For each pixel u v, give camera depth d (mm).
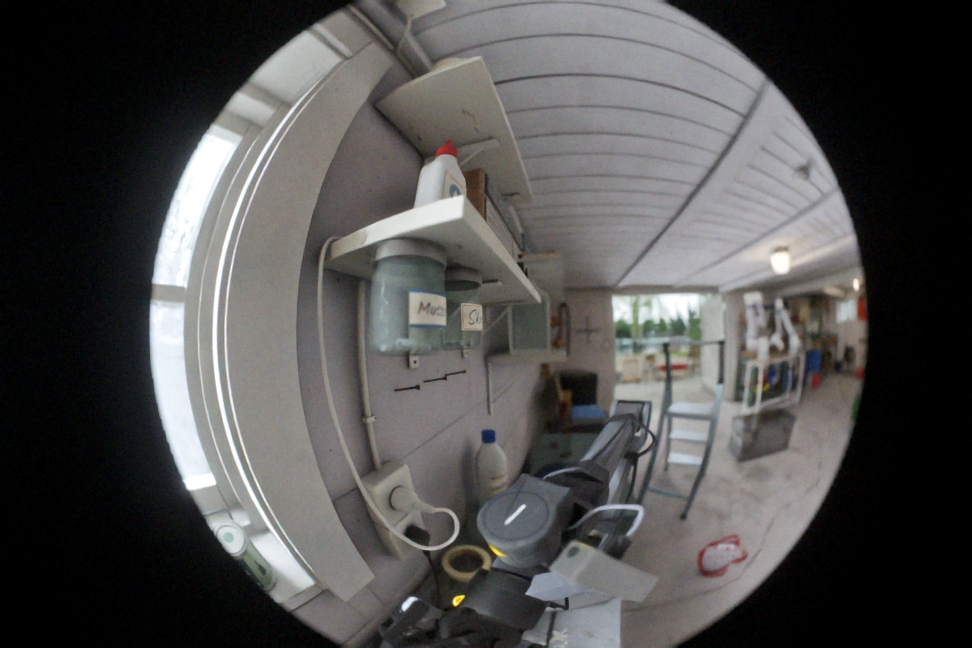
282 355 139
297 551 68
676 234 1182
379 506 206
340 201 214
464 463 540
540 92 395
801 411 1004
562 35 184
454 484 472
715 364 3147
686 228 1068
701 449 1597
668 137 462
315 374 192
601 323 3121
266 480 84
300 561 66
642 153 590
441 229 163
